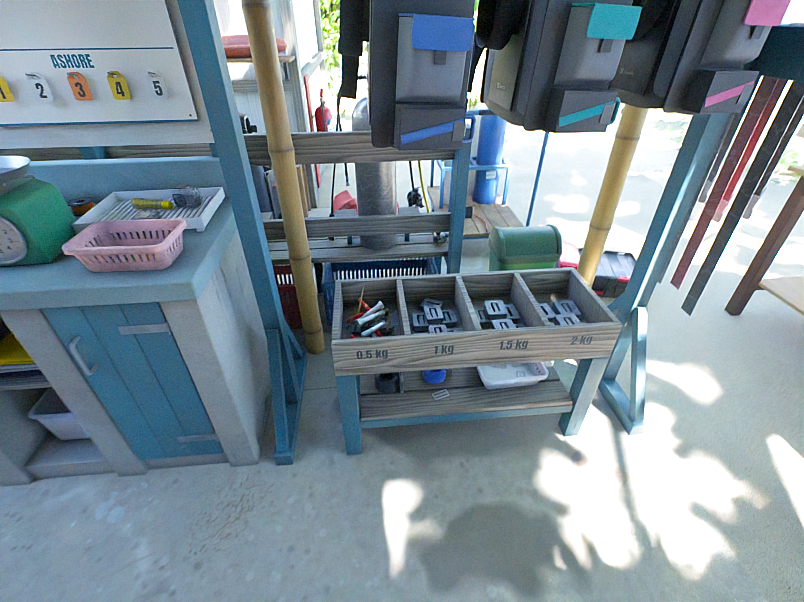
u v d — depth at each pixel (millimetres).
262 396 1616
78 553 1264
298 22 3488
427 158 1660
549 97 915
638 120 1478
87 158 1476
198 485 1444
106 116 1247
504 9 894
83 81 1176
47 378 1172
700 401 1746
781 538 1291
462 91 905
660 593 1170
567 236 3034
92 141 1301
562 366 1920
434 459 1524
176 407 1296
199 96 1256
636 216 3324
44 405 1468
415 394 1526
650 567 1225
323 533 1309
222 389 1263
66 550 1271
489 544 1280
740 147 1202
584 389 1443
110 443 1361
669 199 1316
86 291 987
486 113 2179
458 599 1160
